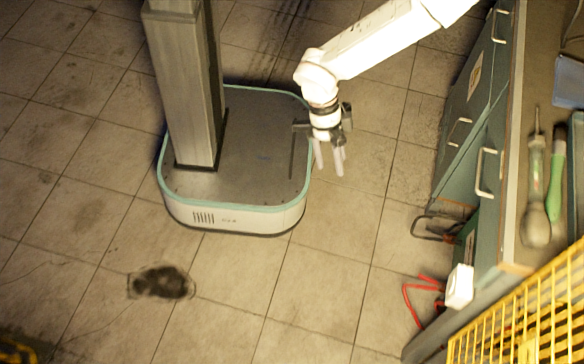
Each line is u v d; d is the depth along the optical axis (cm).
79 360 154.5
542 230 84.2
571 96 105.9
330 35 233.9
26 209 180.0
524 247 87.7
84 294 165.1
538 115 103.5
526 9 120.8
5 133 196.5
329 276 172.7
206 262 173.0
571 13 120.7
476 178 108.0
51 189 184.7
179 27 111.6
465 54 231.9
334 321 164.7
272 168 163.4
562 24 118.5
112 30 228.5
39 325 159.3
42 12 232.2
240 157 165.0
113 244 174.8
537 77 109.1
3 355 153.5
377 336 162.9
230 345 159.0
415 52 231.0
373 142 203.2
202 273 170.9
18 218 178.0
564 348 85.9
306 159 165.9
